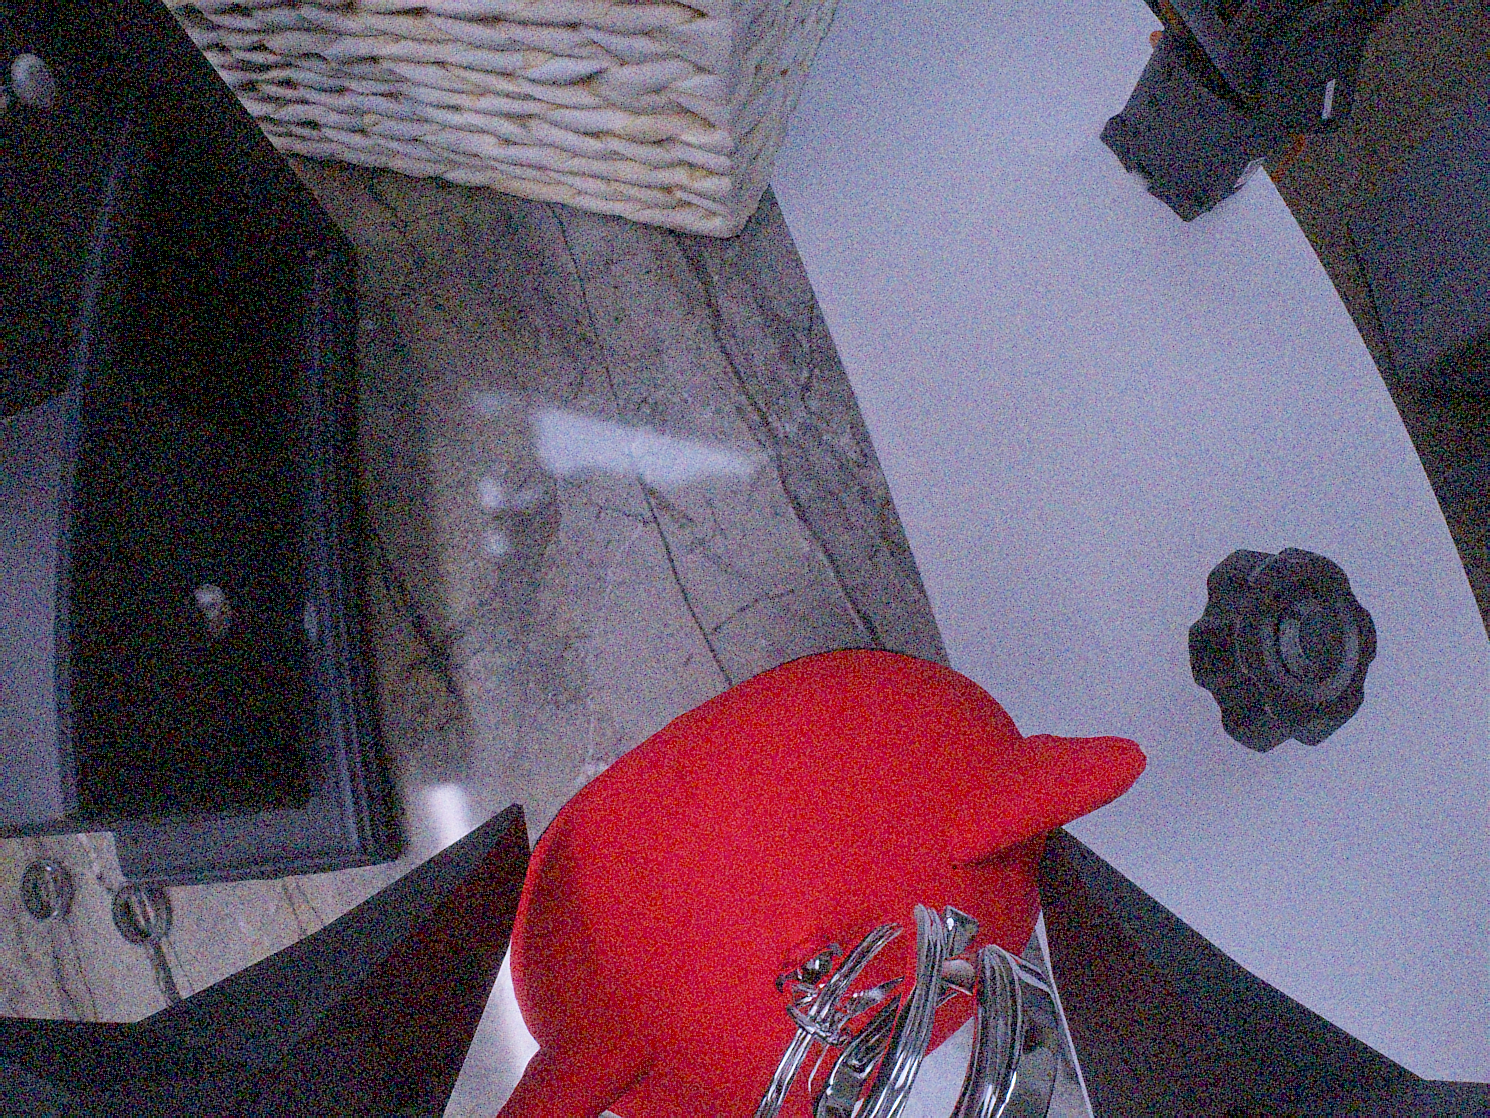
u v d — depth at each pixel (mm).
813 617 245
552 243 281
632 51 190
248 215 225
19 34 122
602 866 102
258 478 220
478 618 246
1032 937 219
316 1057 60
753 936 91
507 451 260
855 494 255
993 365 267
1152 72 251
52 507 134
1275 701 190
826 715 111
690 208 262
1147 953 75
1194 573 248
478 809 231
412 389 266
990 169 289
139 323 236
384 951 72
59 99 139
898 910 54
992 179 288
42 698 124
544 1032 102
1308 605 193
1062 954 94
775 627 244
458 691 240
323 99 240
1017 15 314
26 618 128
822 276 276
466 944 89
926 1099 207
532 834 229
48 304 137
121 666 148
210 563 191
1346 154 1295
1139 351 269
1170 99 246
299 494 236
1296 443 259
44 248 136
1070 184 288
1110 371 266
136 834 208
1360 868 220
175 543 177
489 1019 214
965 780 105
